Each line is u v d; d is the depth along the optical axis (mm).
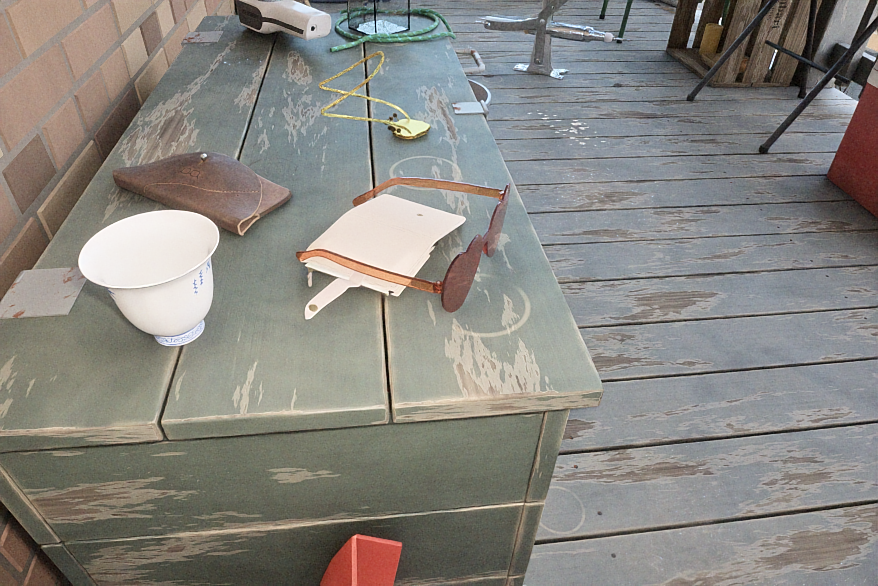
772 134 1729
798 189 1584
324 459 433
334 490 461
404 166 636
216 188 550
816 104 2076
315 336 431
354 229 505
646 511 841
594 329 1136
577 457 911
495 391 394
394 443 430
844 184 1576
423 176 620
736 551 796
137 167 594
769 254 1342
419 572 568
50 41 742
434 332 437
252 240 523
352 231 503
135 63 1019
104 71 896
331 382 397
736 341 1117
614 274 1271
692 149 1757
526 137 1792
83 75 830
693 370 1057
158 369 403
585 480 879
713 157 1720
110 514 448
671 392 1016
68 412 372
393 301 463
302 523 489
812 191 1578
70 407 375
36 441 366
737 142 1805
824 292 1238
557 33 2118
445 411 393
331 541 511
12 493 417
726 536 812
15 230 650
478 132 707
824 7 2044
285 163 636
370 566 501
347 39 981
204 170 562
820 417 978
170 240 422
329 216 556
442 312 454
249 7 965
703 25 2424
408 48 949
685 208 1492
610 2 3128
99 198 574
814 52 2109
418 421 417
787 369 1063
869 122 1475
